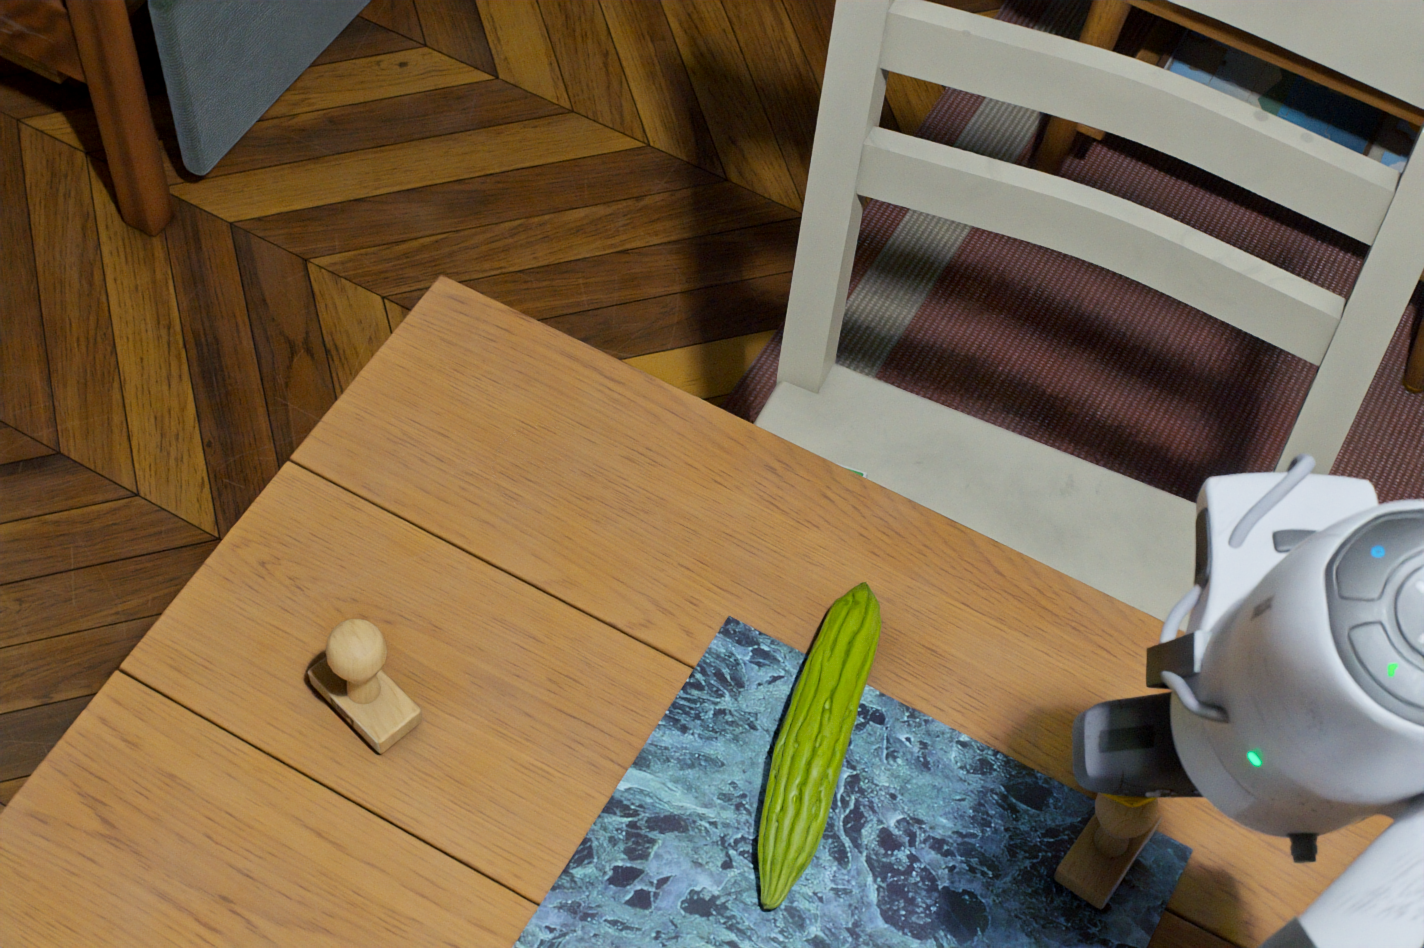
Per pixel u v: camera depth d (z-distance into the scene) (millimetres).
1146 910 1115
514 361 1291
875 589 1216
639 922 1098
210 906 1092
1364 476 2197
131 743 1140
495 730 1156
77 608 2045
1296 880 1129
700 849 1122
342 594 1197
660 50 2487
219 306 2252
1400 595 622
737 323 2272
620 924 1097
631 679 1177
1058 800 1147
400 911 1096
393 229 2321
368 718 1136
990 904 1113
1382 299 1369
